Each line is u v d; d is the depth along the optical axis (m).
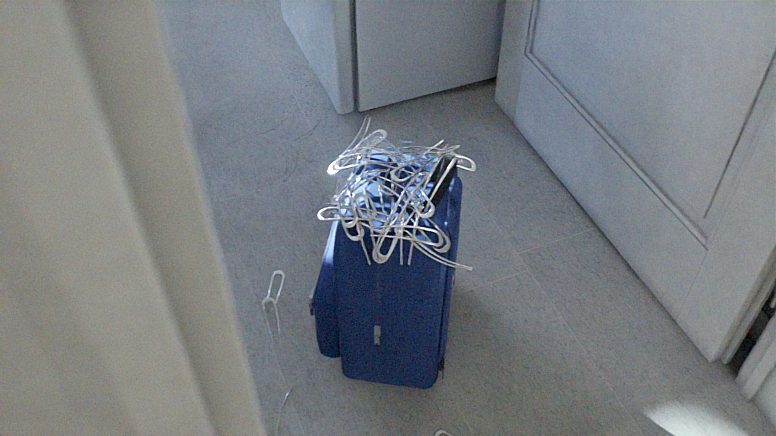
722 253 1.428
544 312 1.666
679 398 1.516
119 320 0.176
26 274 0.157
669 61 1.430
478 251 1.791
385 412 1.499
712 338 1.528
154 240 0.183
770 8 1.173
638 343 1.608
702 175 1.432
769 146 1.243
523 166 1.995
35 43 0.125
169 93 0.157
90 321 0.171
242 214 1.880
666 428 1.470
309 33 2.142
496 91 2.143
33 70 0.127
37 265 0.155
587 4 1.627
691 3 1.332
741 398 1.514
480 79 2.199
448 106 2.173
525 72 1.954
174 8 2.553
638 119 1.571
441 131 2.096
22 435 0.194
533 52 1.912
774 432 1.462
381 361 1.448
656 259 1.637
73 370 0.184
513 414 1.494
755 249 1.341
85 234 0.155
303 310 1.674
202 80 2.269
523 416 1.491
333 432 1.470
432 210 1.234
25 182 0.139
